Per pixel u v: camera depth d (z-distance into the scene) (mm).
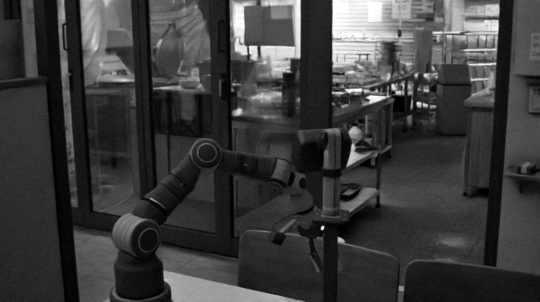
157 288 1073
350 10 13822
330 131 985
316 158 1023
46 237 2385
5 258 2214
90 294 3135
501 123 2761
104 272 3415
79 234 4032
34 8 2288
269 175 1157
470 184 4813
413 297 1465
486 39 8747
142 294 1057
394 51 7370
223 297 1415
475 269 1421
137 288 1053
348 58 14047
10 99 2177
